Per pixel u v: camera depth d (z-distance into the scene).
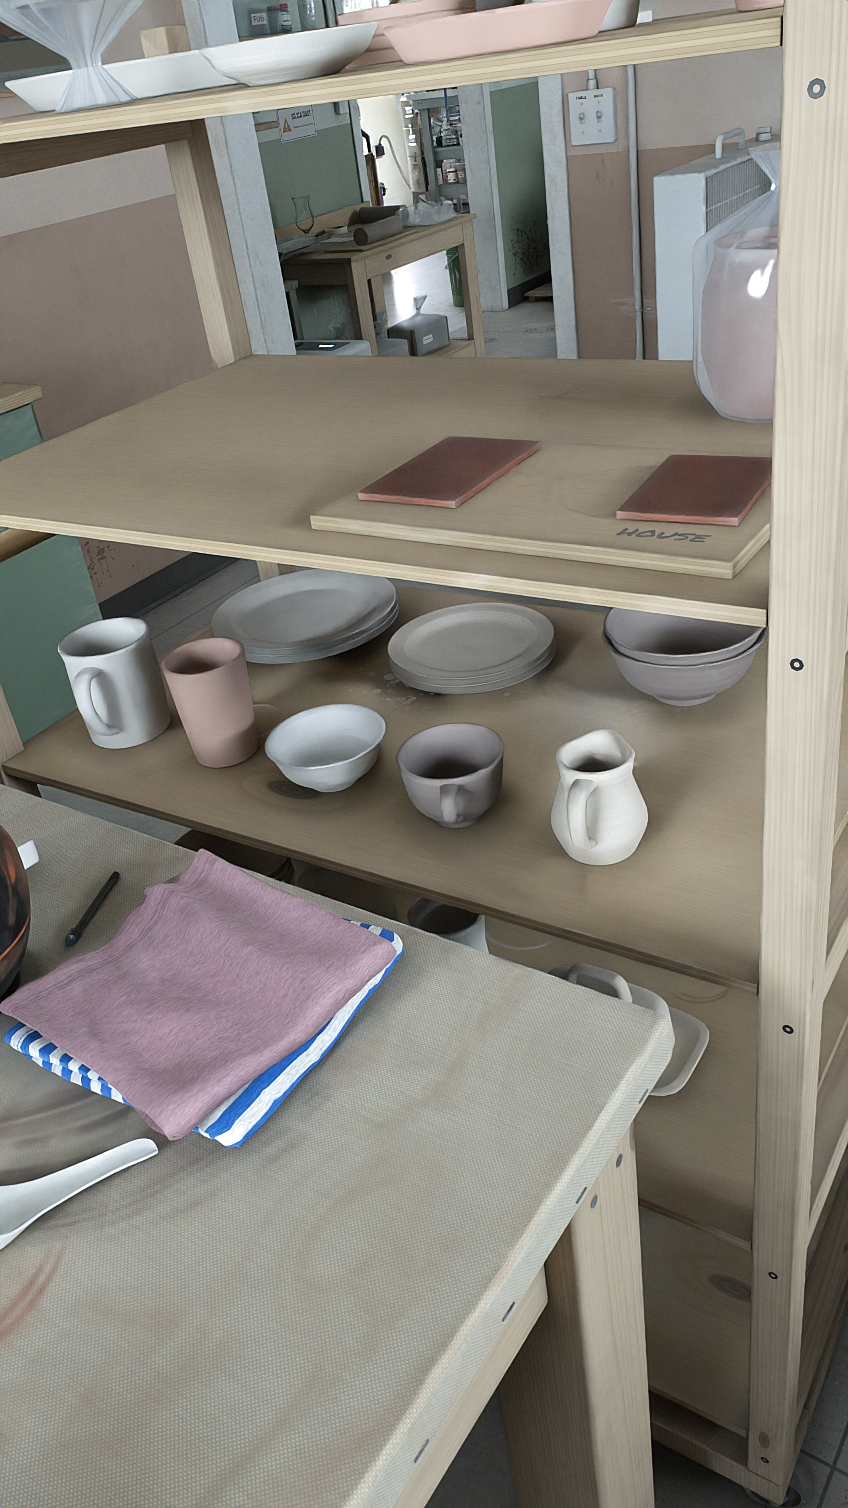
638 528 0.792
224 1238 0.651
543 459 0.943
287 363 1.414
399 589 1.542
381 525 0.867
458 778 1.007
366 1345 0.587
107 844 1.004
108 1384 0.587
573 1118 0.690
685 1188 1.057
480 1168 0.669
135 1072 0.722
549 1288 0.780
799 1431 1.214
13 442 2.629
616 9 0.801
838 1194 1.384
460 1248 0.626
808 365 0.604
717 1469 1.220
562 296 3.061
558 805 0.981
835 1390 1.376
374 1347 0.585
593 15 0.663
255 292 3.639
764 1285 1.018
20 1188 0.687
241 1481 0.538
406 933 0.853
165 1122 0.686
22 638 2.755
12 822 1.055
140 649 1.232
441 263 8.516
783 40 0.537
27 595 2.742
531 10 0.641
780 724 0.722
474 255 5.424
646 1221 1.373
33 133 0.804
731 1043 1.196
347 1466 0.538
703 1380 1.207
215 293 1.424
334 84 0.668
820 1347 1.243
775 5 0.733
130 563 3.569
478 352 5.612
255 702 1.322
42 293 3.129
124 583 3.565
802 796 0.740
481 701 1.256
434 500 0.877
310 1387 0.572
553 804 0.998
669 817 1.034
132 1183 0.692
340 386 1.283
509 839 1.037
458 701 1.263
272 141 5.081
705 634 1.238
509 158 6.570
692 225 2.237
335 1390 0.569
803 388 0.611
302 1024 0.744
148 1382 0.585
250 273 3.606
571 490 0.873
